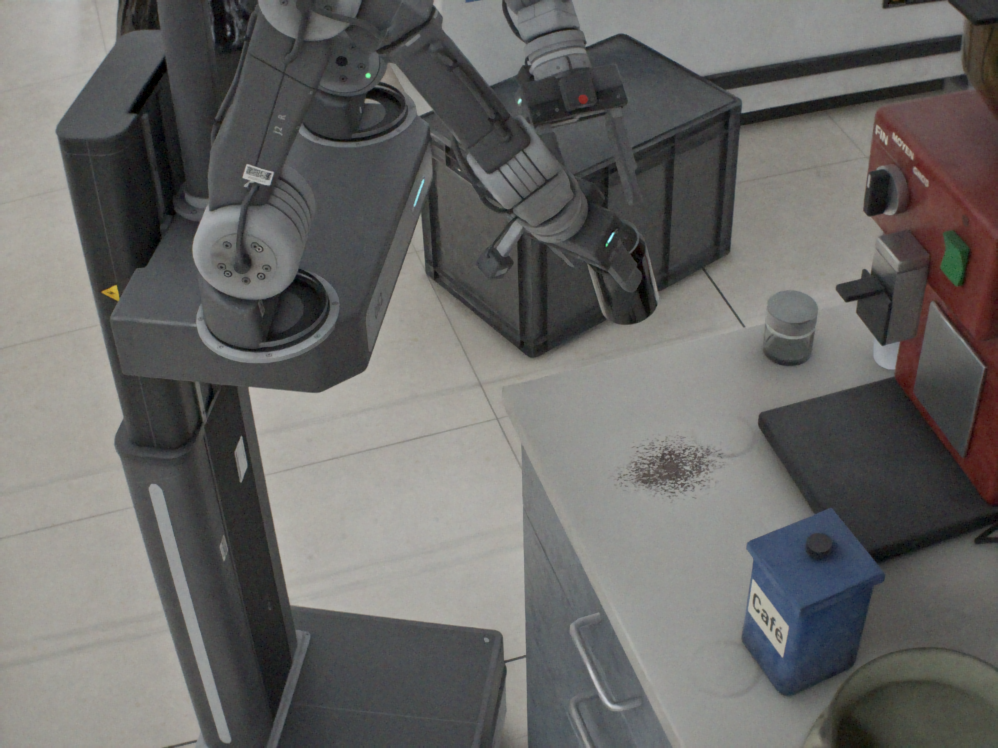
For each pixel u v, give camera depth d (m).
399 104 1.825
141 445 1.817
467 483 3.018
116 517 2.966
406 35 1.281
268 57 1.302
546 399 1.869
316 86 1.322
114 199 1.569
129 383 1.749
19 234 3.696
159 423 1.785
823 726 1.256
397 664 2.383
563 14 1.655
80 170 1.549
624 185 1.675
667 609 1.618
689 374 1.896
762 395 1.863
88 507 2.988
